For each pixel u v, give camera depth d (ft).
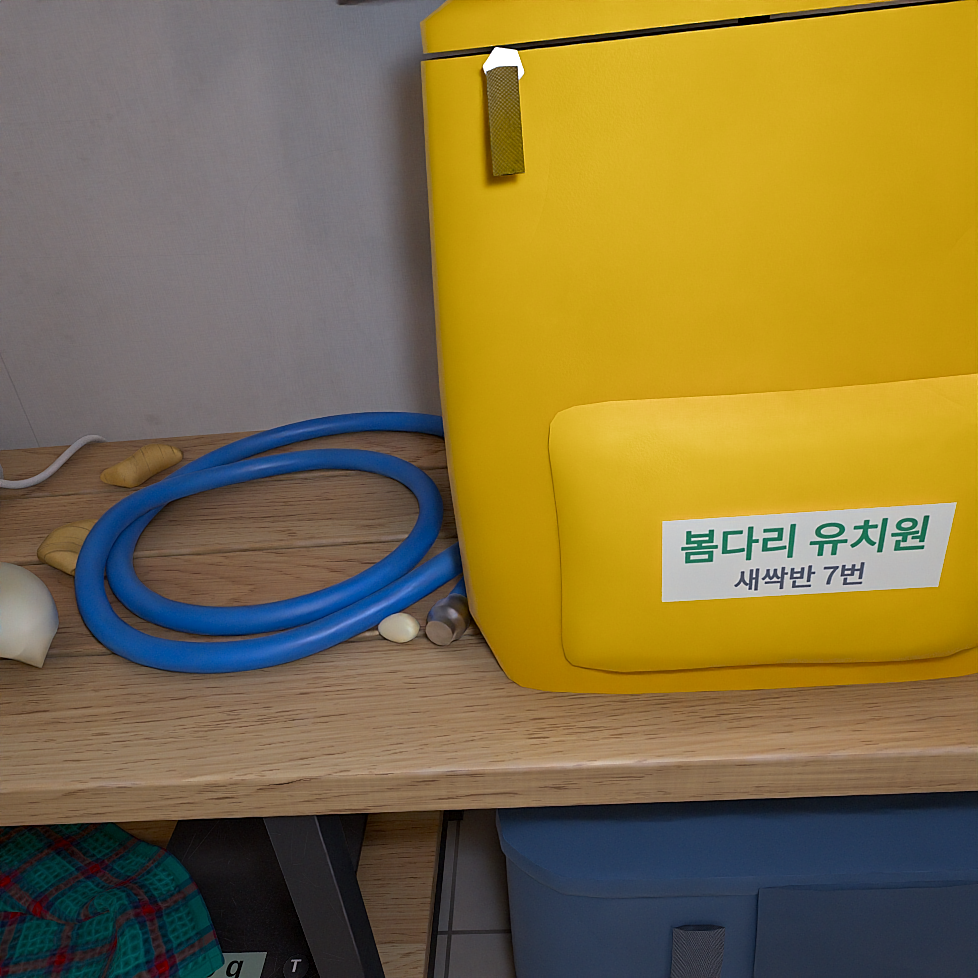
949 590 0.967
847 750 1.037
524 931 1.576
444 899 2.492
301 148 1.931
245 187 1.980
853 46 0.745
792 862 1.367
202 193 1.991
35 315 2.166
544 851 1.434
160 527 1.733
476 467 1.004
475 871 2.566
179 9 1.795
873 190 0.802
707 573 0.954
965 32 0.737
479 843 2.654
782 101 0.769
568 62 0.764
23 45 1.842
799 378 0.896
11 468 2.086
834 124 0.776
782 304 0.859
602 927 1.452
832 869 1.350
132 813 1.140
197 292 2.118
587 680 1.154
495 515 1.027
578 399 0.926
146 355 2.212
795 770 1.048
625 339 0.887
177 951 1.926
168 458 1.951
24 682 1.322
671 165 0.800
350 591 1.383
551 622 1.092
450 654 1.277
